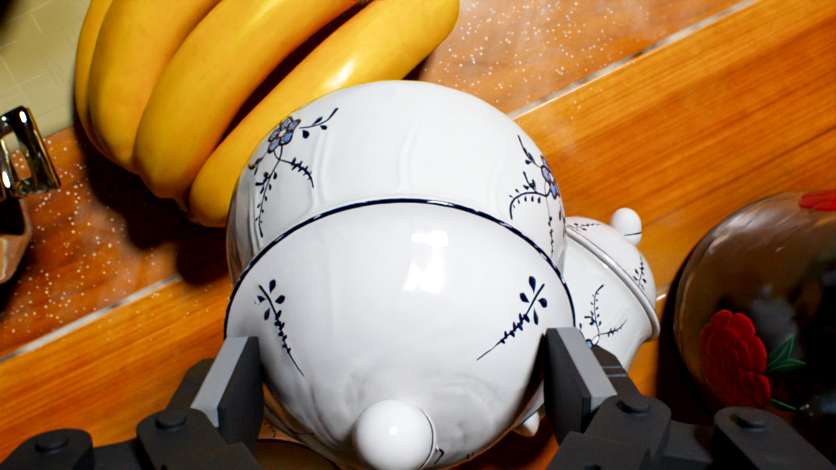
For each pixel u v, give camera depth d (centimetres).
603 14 43.4
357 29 33.4
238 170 32.6
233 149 32.6
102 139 34.9
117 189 40.0
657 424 13.5
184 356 41.2
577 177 43.9
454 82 42.4
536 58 43.0
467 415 17.5
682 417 45.9
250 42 31.6
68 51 39.1
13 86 38.8
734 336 37.7
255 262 17.8
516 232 17.7
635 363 45.2
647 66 44.1
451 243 17.2
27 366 40.0
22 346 39.8
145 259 40.5
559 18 43.1
